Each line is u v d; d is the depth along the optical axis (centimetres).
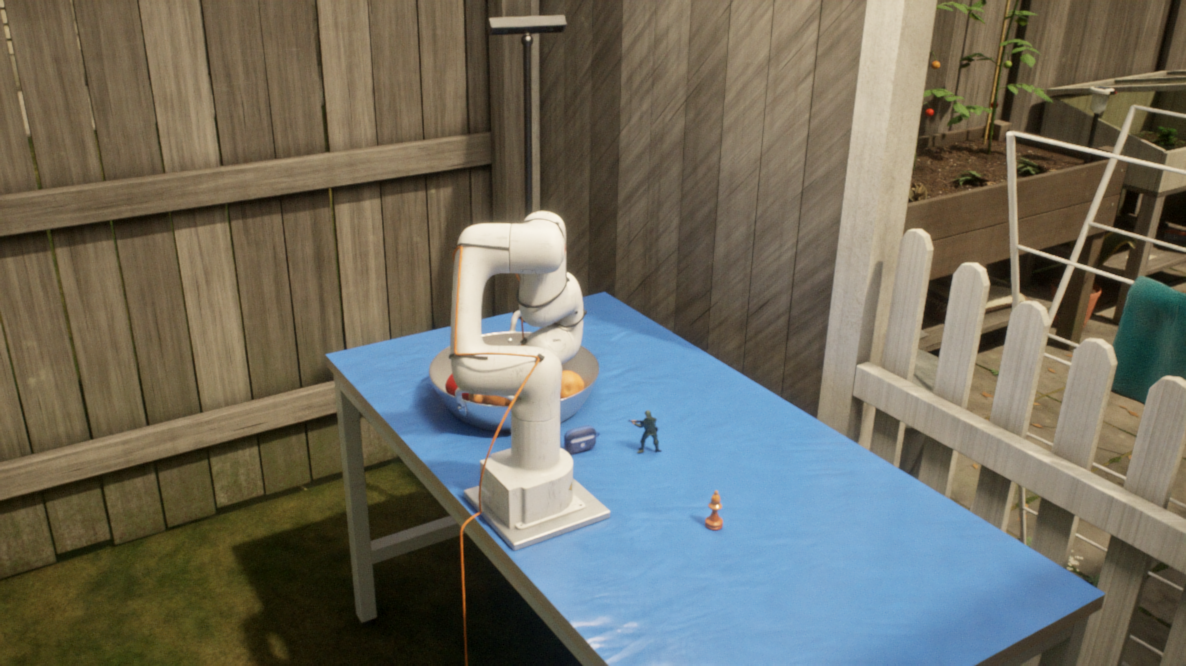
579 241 298.5
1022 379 184.5
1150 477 168.1
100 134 249.1
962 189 356.1
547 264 168.1
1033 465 182.1
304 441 308.7
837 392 219.4
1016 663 154.6
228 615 262.6
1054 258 199.5
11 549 272.3
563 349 185.9
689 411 210.7
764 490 184.8
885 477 189.4
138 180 253.8
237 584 273.8
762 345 240.5
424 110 292.6
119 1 241.3
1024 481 184.4
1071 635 161.4
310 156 276.6
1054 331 430.7
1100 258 414.5
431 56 288.0
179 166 261.5
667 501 181.1
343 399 232.5
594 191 286.2
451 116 297.8
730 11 225.8
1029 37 422.9
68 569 278.2
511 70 288.5
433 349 235.0
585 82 278.4
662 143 255.8
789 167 220.5
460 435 200.4
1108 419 362.9
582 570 163.1
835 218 212.5
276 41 264.1
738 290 243.5
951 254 344.2
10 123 238.0
